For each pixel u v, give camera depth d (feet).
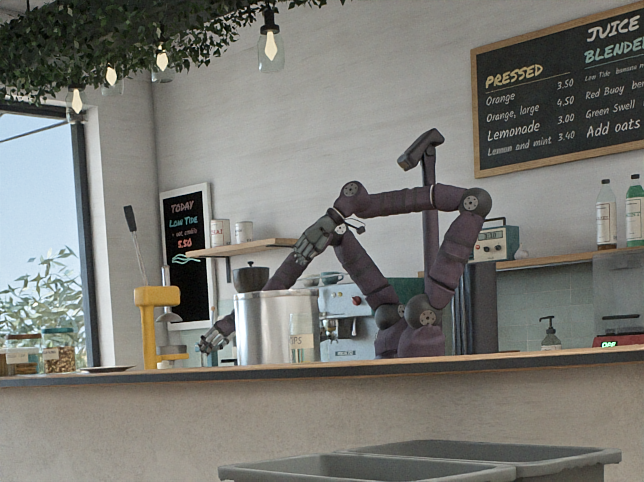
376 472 6.719
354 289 15.282
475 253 14.751
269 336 10.232
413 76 15.851
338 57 16.812
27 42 14.308
